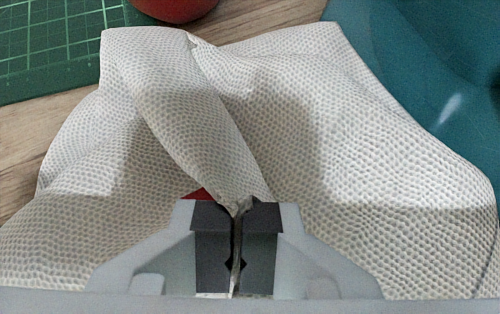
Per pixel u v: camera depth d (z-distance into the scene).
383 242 0.137
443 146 0.141
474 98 0.191
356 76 0.190
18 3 0.264
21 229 0.129
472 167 0.140
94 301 0.056
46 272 0.119
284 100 0.165
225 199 0.103
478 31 0.178
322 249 0.084
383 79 0.195
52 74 0.235
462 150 0.177
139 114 0.185
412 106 0.188
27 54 0.242
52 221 0.130
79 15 0.258
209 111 0.141
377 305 0.057
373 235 0.138
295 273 0.086
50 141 0.216
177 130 0.124
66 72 0.236
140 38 0.162
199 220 0.094
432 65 0.200
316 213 0.147
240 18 0.262
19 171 0.207
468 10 0.178
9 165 0.209
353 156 0.149
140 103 0.136
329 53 0.194
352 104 0.157
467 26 0.182
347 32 0.213
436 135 0.180
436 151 0.140
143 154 0.157
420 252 0.133
